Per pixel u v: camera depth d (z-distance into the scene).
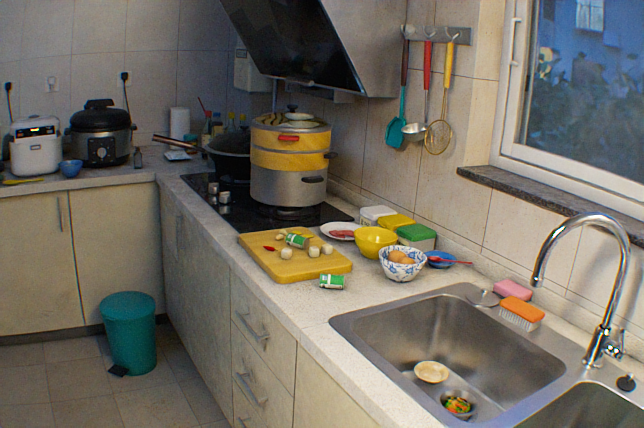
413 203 1.591
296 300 1.144
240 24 1.933
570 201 1.118
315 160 1.575
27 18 2.051
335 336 1.010
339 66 1.517
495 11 1.277
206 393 1.986
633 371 0.869
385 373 0.892
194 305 1.864
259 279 1.232
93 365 2.046
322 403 1.035
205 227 1.540
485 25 1.273
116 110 2.161
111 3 2.283
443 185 1.463
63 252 2.017
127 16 2.355
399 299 1.174
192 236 1.766
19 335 2.055
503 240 1.283
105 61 2.375
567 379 0.865
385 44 1.495
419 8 1.449
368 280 1.269
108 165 2.141
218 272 1.545
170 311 2.287
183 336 2.114
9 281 1.902
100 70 2.376
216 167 2.065
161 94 2.597
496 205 1.293
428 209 1.532
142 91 2.536
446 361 1.239
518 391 1.033
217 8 2.596
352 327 1.075
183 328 2.090
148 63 2.503
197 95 2.706
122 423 1.722
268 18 1.686
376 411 0.813
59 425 1.614
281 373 1.208
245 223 1.576
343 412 0.960
